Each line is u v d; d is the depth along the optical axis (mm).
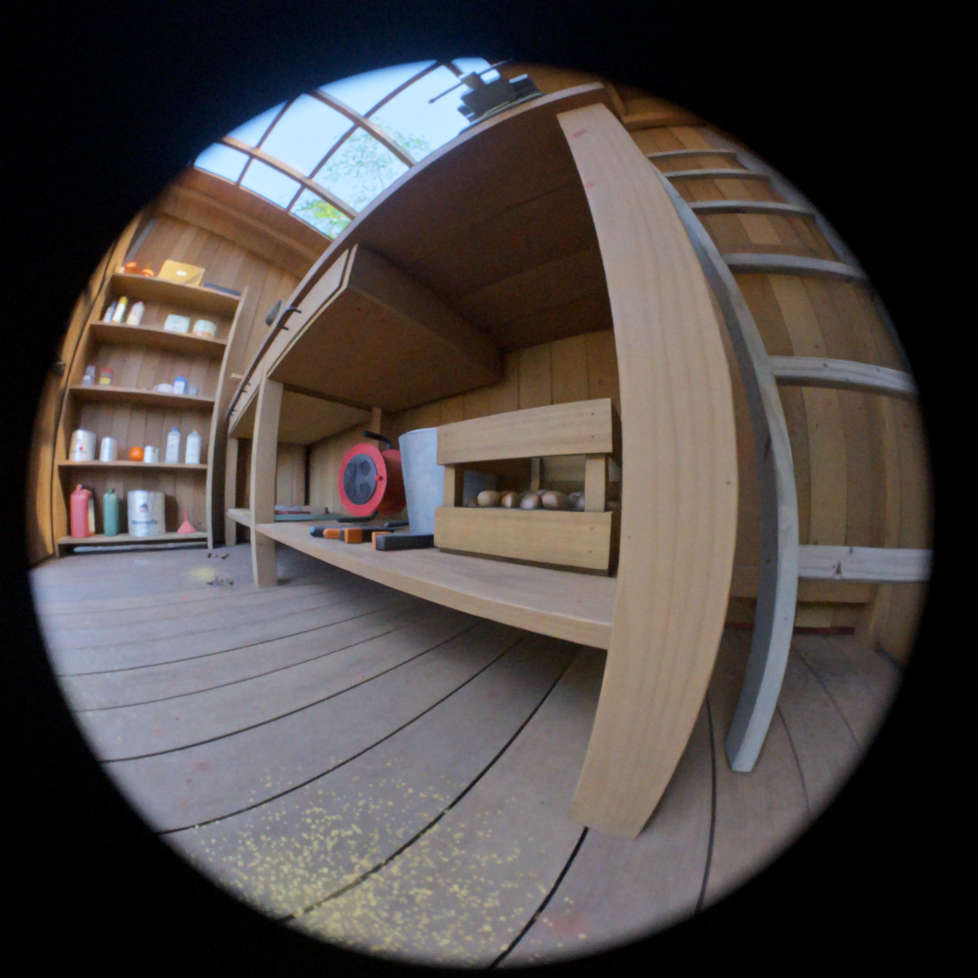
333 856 116
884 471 238
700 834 113
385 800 191
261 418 735
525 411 334
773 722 213
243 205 851
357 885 94
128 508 860
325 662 431
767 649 188
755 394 249
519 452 340
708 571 130
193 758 155
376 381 845
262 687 324
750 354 241
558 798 199
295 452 1781
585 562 294
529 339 794
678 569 141
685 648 136
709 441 129
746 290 441
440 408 1086
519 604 211
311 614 628
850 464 334
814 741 142
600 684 397
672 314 133
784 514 202
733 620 526
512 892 101
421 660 477
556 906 84
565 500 340
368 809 176
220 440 1395
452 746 277
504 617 217
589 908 76
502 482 924
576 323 685
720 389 122
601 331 706
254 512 742
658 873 91
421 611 718
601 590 244
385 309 484
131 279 522
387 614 682
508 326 730
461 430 394
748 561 512
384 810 178
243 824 112
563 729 304
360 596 800
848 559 155
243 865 70
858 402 295
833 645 310
